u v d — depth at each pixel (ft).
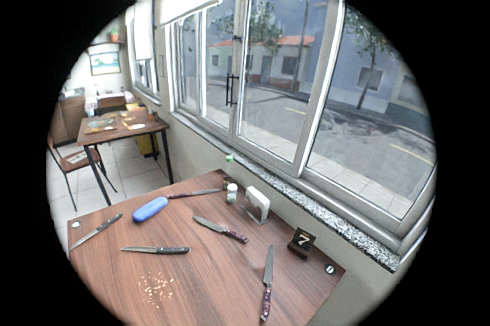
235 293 1.558
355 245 1.692
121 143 9.409
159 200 2.376
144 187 6.392
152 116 6.033
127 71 10.254
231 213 2.449
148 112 5.989
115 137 4.528
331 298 2.279
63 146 8.633
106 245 1.809
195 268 1.737
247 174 3.083
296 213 2.411
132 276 1.570
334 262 1.888
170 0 3.256
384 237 1.640
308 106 1.979
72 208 5.034
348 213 1.926
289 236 2.185
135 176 6.919
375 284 1.681
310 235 1.819
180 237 2.043
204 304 1.447
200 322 1.313
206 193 2.771
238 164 3.221
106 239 1.875
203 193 2.736
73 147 8.611
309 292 1.593
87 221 2.042
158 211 2.359
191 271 1.705
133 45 8.850
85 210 5.072
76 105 8.200
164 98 5.632
